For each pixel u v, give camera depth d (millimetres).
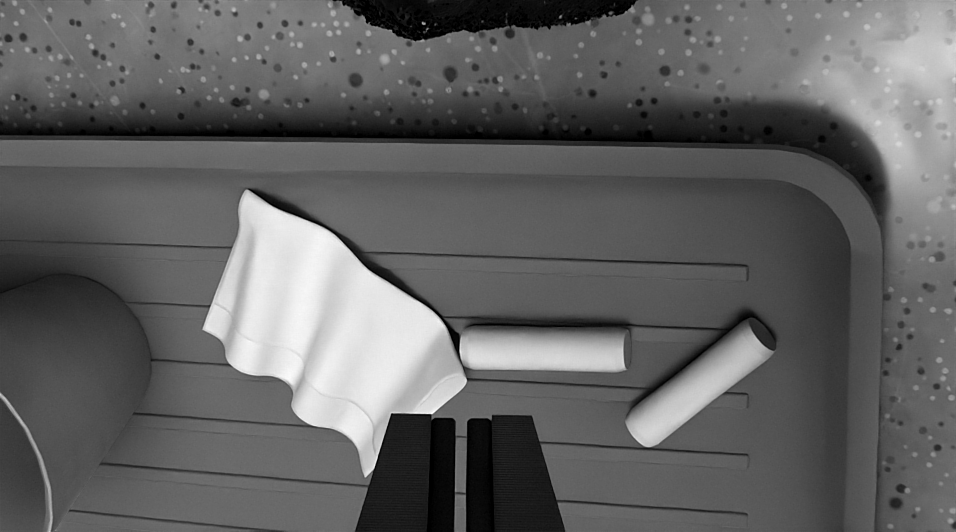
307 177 371
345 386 386
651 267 361
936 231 344
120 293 403
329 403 387
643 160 334
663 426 363
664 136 353
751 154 327
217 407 406
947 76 332
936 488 364
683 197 351
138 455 419
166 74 381
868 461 343
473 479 124
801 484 368
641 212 358
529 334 367
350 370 383
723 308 360
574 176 340
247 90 377
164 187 386
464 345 370
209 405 407
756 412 367
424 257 375
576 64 353
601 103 355
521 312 374
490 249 371
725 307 360
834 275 341
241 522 417
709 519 378
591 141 339
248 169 360
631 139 356
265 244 376
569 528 391
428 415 132
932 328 352
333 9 364
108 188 391
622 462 380
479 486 123
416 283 379
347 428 395
